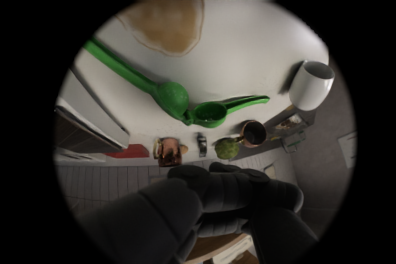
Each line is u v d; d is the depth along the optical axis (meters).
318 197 0.496
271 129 0.498
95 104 0.062
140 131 0.195
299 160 0.917
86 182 0.188
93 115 0.061
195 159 0.485
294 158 1.008
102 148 0.108
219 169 0.092
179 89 0.082
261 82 0.117
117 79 0.063
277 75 0.098
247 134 0.329
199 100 0.148
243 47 0.063
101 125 0.080
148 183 0.345
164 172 0.411
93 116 0.062
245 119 0.249
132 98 0.101
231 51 0.069
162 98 0.076
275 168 0.761
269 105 0.187
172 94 0.078
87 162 0.218
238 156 0.601
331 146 0.443
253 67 0.090
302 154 0.874
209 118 0.166
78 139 0.055
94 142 0.080
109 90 0.069
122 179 0.304
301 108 0.102
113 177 0.284
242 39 0.054
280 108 0.205
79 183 0.159
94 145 0.088
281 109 0.212
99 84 0.053
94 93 0.058
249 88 0.131
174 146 0.254
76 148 0.070
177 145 0.267
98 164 0.252
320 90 0.050
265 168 0.688
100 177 0.245
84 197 0.150
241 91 0.138
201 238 0.194
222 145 0.359
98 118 0.072
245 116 0.231
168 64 0.075
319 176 0.564
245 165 0.618
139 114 0.139
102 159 0.231
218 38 0.055
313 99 0.069
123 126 0.153
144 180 0.353
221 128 0.283
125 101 0.099
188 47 0.061
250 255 0.195
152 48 0.051
